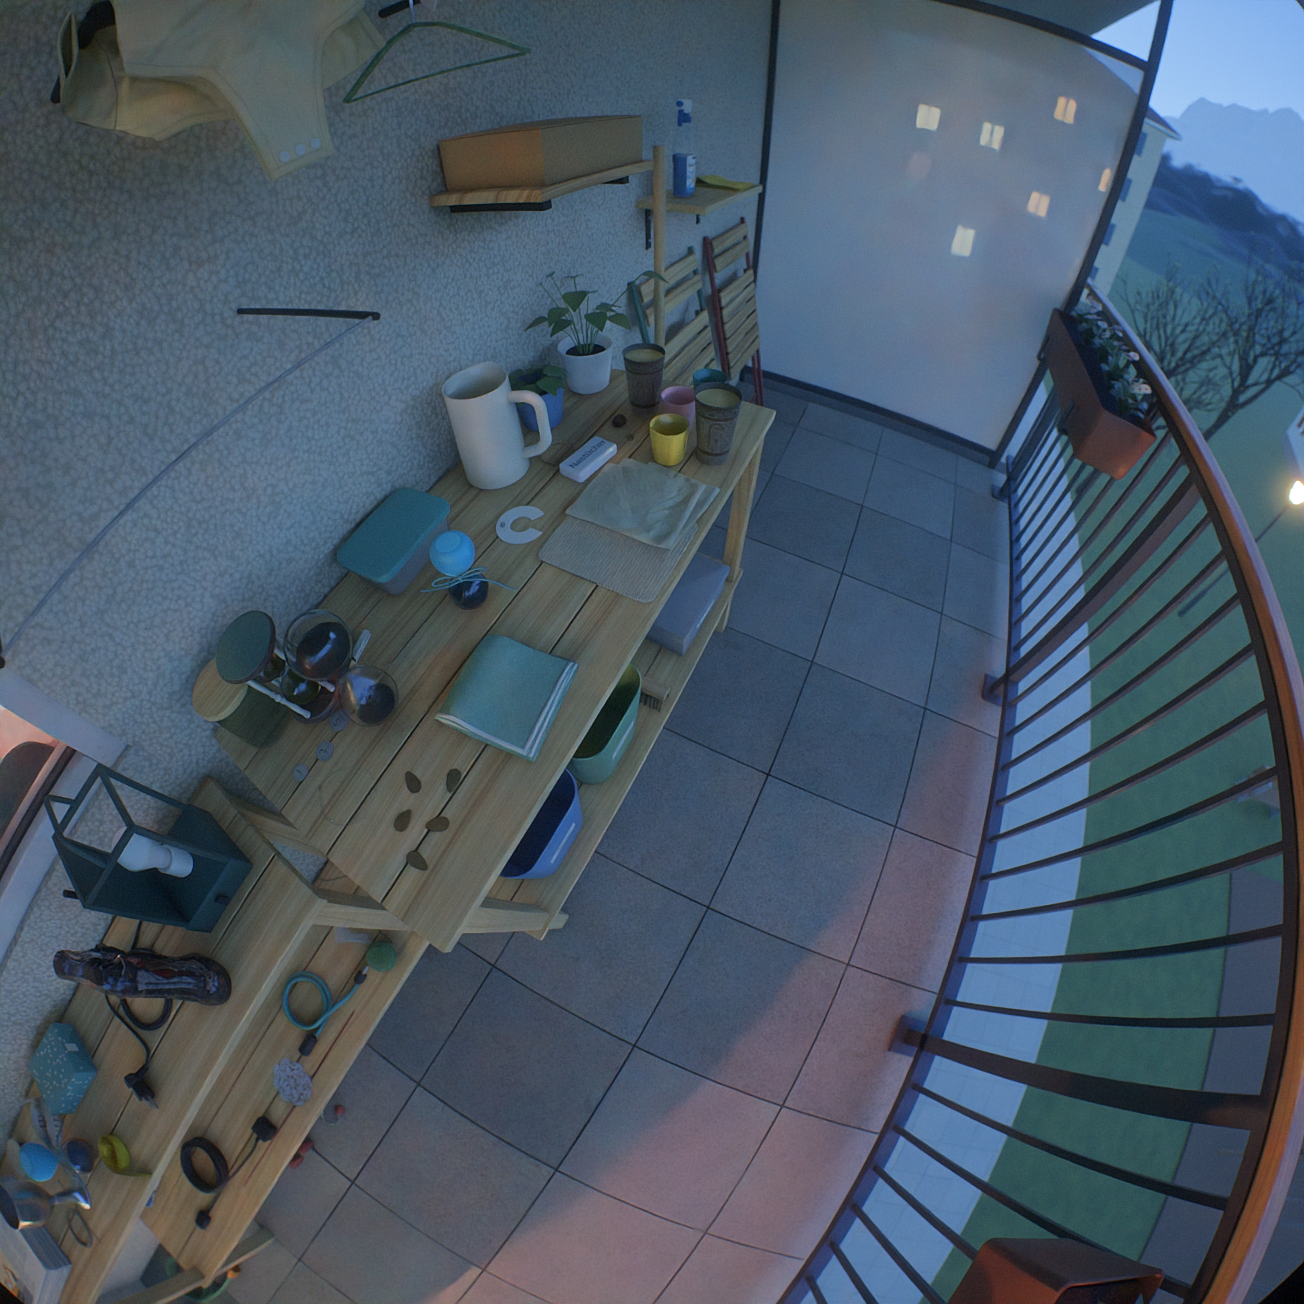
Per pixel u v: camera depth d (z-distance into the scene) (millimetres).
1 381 215
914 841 1194
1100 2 755
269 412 534
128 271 292
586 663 658
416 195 565
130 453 379
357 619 704
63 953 229
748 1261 547
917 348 1915
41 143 139
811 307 2027
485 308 809
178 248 329
